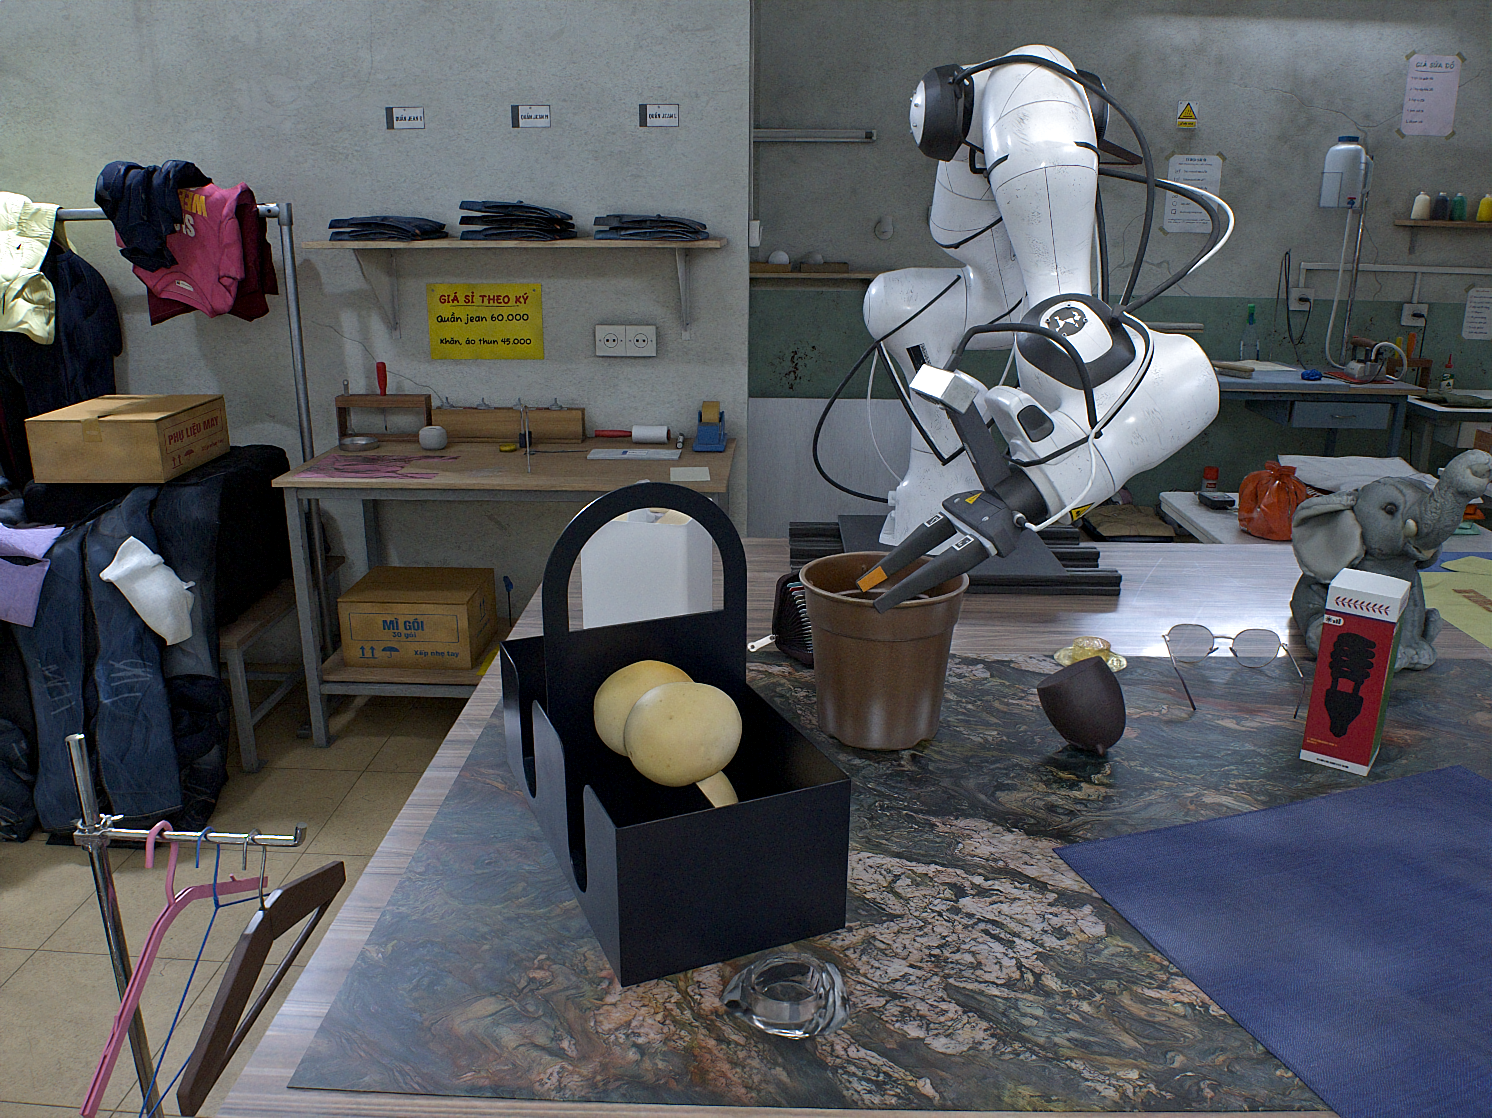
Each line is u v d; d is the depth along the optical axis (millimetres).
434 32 3048
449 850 905
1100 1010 722
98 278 3182
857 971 762
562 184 3154
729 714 765
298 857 2537
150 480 2729
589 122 3102
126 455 2711
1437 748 1075
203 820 2678
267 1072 665
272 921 1037
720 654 908
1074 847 909
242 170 3177
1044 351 961
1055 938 796
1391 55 4188
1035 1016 717
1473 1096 637
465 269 3235
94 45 3088
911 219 4453
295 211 3205
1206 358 927
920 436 1554
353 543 3497
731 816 740
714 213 3161
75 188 3209
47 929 2254
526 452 3145
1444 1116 624
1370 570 1256
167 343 3334
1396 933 792
